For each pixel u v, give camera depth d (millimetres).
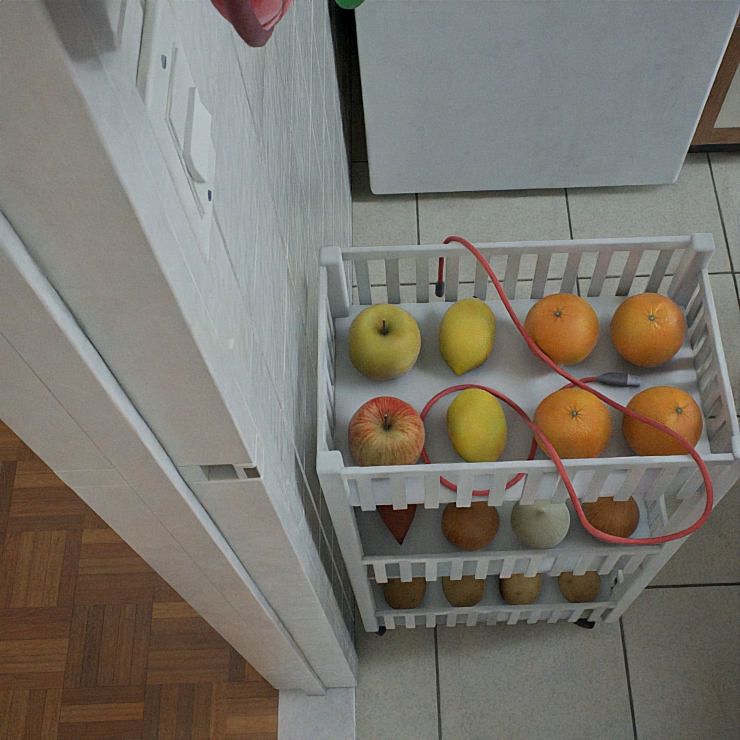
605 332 1022
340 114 1664
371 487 881
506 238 1878
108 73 336
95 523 1630
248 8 278
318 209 1178
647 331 946
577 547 1219
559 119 1694
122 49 371
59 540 1617
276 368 761
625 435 934
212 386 508
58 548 1611
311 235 1088
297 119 980
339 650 1219
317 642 1165
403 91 1617
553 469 852
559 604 1377
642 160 1806
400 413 913
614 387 993
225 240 567
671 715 1484
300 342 933
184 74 435
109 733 1480
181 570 842
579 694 1499
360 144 1985
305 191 1032
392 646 1534
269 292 738
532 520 1173
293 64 962
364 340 948
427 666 1520
